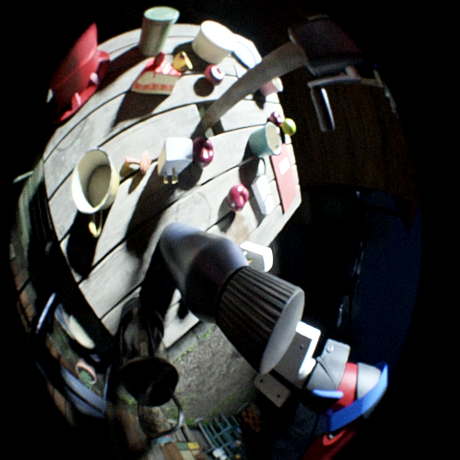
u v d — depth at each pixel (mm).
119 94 165
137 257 251
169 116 243
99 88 124
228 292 90
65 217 142
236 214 382
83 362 456
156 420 644
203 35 169
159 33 110
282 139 485
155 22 73
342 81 51
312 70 77
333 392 61
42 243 183
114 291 225
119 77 146
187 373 1248
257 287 79
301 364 135
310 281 3303
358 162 690
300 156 1323
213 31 169
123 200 222
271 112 394
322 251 3835
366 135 462
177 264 142
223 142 330
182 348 1167
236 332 73
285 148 482
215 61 259
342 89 446
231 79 311
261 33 650
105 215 203
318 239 3275
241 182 380
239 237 399
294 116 1119
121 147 200
